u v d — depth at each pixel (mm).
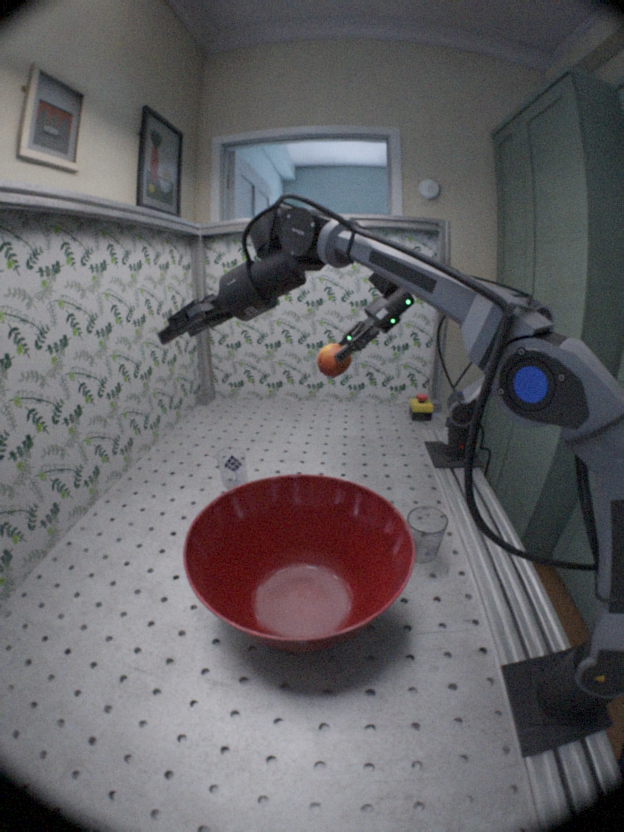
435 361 1086
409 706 258
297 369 1187
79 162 619
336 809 142
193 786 153
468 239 1455
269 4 820
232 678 298
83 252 531
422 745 205
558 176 809
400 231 982
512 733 190
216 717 242
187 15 773
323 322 1119
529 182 1003
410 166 1347
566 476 1041
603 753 112
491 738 193
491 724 211
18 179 449
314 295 1089
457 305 223
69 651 281
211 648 338
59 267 472
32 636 273
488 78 1068
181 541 537
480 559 454
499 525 518
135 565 464
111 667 275
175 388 1008
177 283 967
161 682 274
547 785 109
